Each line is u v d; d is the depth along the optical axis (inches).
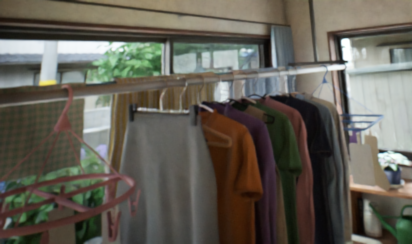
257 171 37.77
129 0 65.16
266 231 37.56
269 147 39.94
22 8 50.24
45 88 42.42
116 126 48.38
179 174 35.74
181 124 36.74
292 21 109.81
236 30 89.59
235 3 91.45
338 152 53.09
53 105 42.60
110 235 26.82
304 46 105.70
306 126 53.91
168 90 56.98
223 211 38.89
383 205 84.97
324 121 55.60
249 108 46.18
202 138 34.77
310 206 45.34
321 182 51.95
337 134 56.80
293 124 48.23
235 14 90.55
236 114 43.36
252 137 41.15
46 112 41.69
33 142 40.47
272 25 104.16
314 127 53.65
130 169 40.27
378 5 94.26
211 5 83.60
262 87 78.53
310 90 101.98
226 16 87.40
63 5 55.07
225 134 40.24
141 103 52.56
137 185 39.48
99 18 59.58
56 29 55.60
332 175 53.76
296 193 46.17
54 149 41.73
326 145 52.06
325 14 103.32
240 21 87.12
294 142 45.32
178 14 70.47
